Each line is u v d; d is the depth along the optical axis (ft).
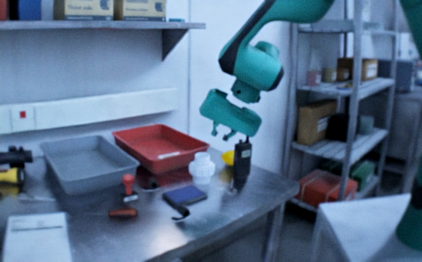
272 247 2.968
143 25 3.588
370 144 6.200
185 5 4.903
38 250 1.842
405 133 7.127
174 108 4.694
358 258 1.555
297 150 7.202
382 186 7.673
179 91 4.936
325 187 6.235
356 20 5.237
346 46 8.063
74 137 3.968
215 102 2.954
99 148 3.928
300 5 2.202
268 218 3.020
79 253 1.892
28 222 2.171
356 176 6.570
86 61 4.021
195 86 5.120
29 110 3.430
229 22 5.490
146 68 4.561
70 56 3.889
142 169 3.403
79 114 3.831
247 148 3.168
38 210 2.395
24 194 2.578
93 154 3.753
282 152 6.799
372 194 7.339
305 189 6.416
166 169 3.324
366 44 9.564
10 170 2.821
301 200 6.456
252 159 6.153
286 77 6.640
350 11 8.588
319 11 2.175
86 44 4.007
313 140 6.595
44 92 3.711
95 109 3.957
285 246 5.736
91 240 2.062
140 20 3.756
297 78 6.917
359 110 8.390
